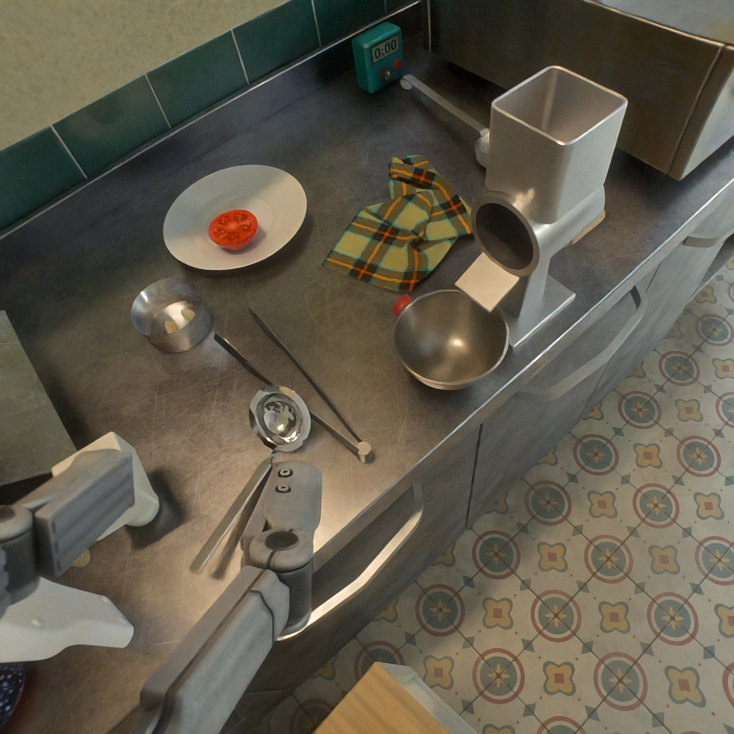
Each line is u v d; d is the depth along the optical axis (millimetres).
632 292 789
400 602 1313
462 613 1285
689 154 643
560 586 1293
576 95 437
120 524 484
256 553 95
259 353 643
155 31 702
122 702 462
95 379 648
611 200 714
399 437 568
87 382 647
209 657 70
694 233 816
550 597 1283
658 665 1179
